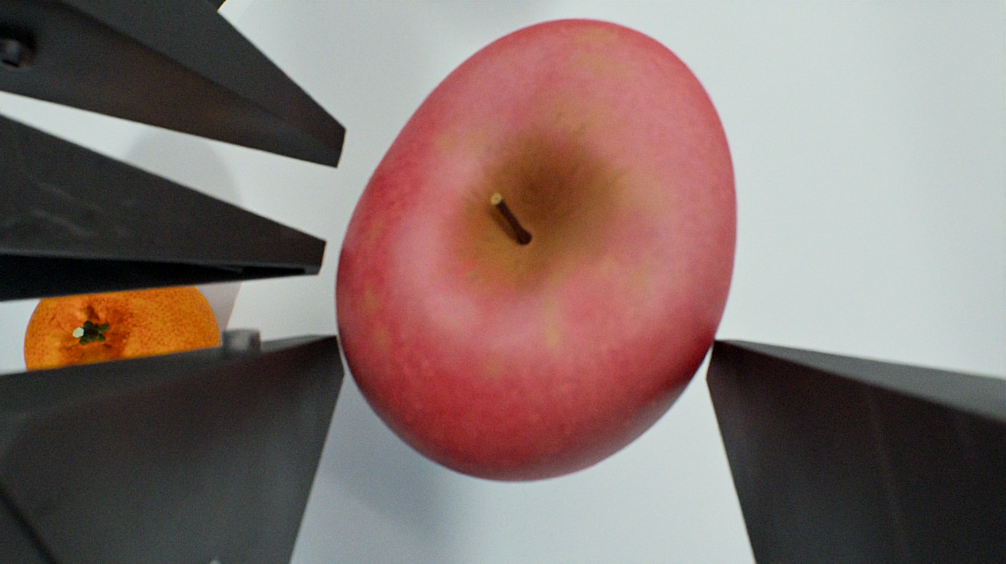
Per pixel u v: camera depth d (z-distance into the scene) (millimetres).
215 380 87
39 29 110
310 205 316
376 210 134
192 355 99
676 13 333
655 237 118
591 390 114
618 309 116
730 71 327
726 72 327
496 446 116
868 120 322
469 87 139
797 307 305
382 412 126
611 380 115
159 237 112
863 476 78
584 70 129
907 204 314
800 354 109
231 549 92
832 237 311
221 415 89
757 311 305
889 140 320
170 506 76
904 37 330
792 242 311
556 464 120
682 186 118
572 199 127
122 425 67
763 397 111
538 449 116
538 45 136
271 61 130
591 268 119
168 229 113
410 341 119
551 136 127
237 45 124
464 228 131
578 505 290
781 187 316
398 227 129
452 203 131
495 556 287
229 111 131
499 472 121
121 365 86
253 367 99
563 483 292
